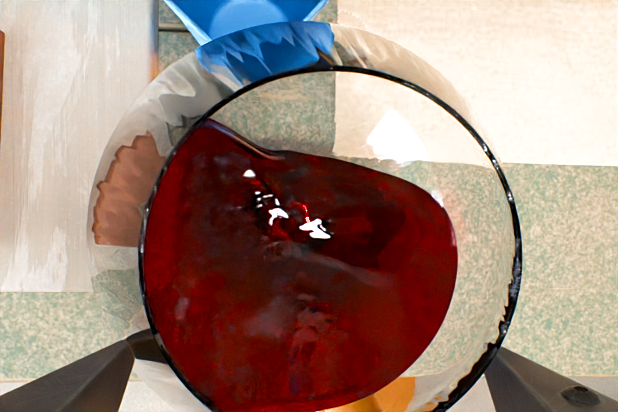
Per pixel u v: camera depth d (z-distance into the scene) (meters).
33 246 0.279
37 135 0.277
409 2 0.306
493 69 0.311
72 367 0.110
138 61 0.280
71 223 0.280
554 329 0.321
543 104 0.313
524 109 0.312
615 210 0.322
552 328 0.321
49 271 0.280
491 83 0.311
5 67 0.275
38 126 0.277
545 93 0.313
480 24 0.309
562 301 0.321
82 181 0.280
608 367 0.325
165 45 0.299
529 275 0.319
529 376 0.107
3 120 0.276
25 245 0.278
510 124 0.312
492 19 0.309
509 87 0.311
